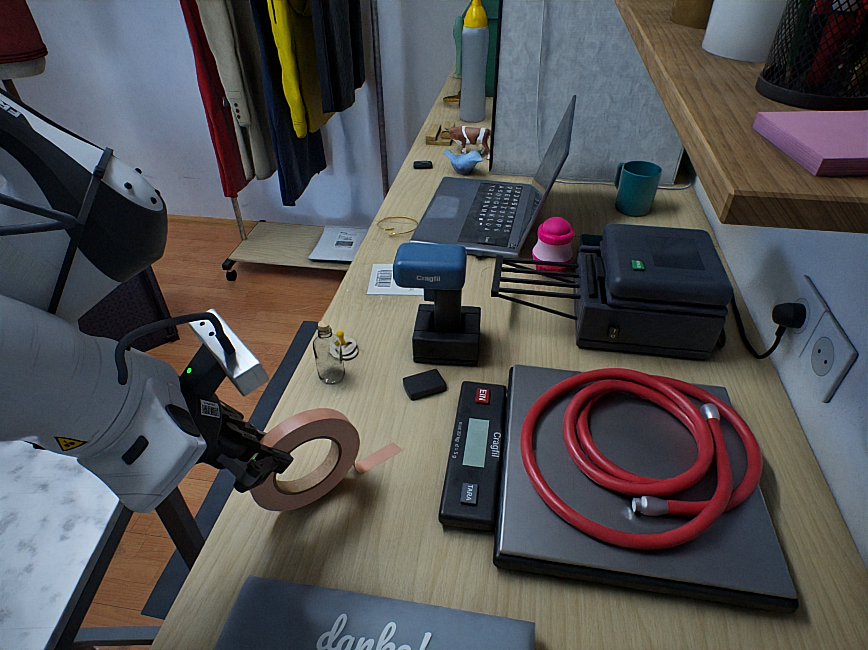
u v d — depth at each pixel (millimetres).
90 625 1368
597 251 948
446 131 1467
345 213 2774
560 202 1267
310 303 2393
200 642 541
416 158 1468
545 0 1138
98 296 415
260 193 2782
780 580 552
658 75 488
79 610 629
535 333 904
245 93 1965
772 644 539
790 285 828
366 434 741
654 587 562
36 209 341
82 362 369
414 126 2442
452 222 1160
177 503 866
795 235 828
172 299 2419
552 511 612
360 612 522
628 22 680
